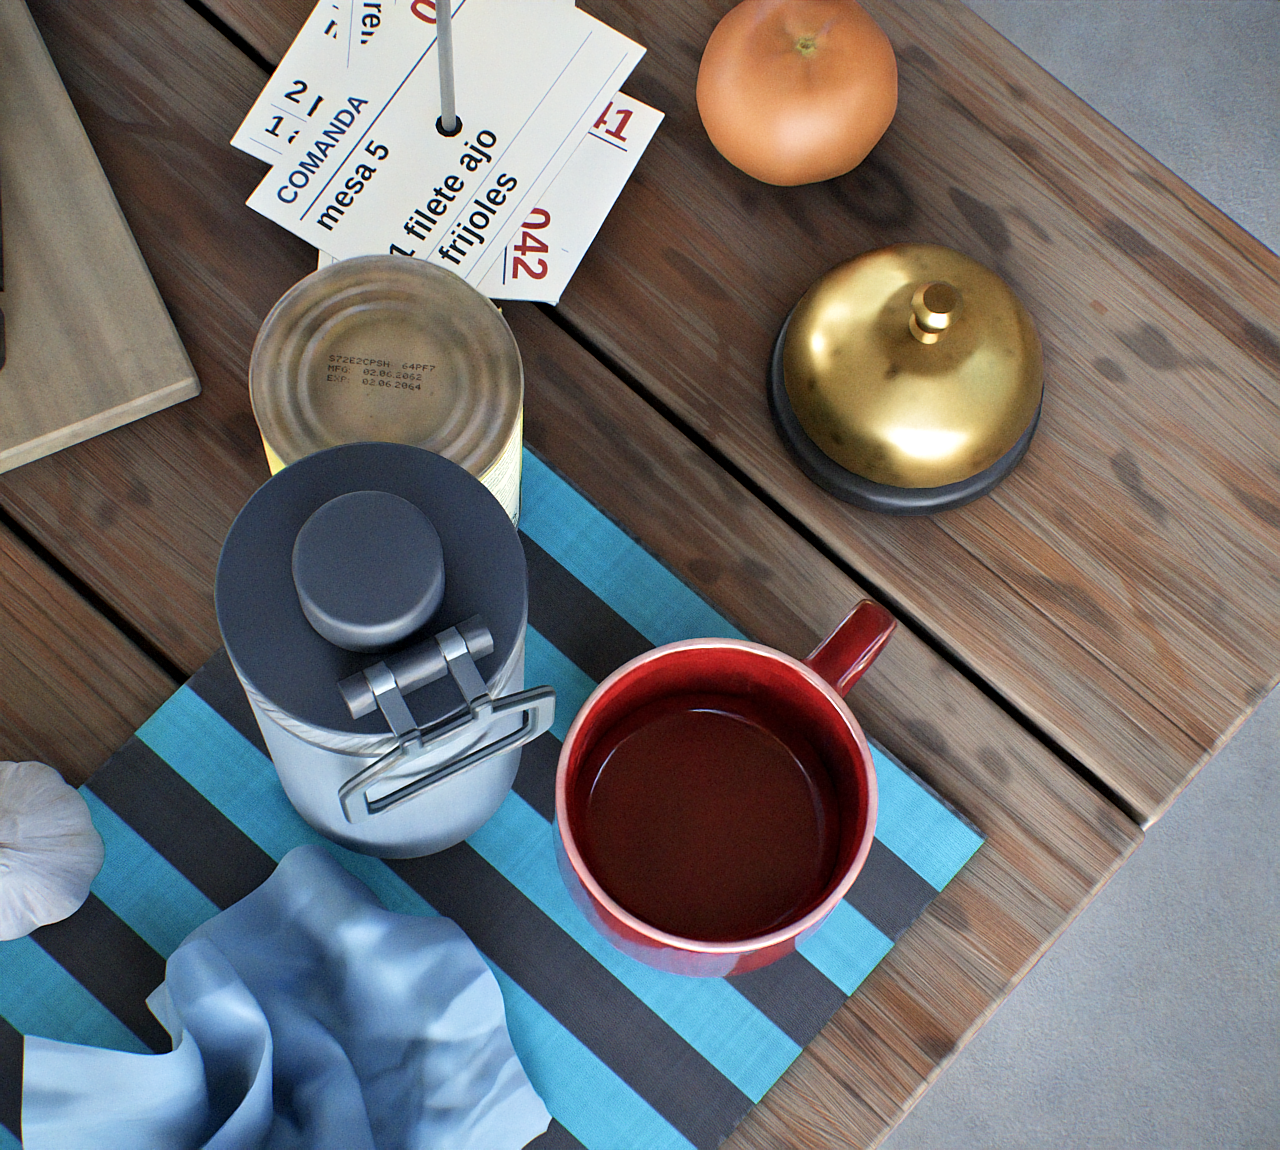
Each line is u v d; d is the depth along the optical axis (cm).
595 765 77.9
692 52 86.6
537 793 78.6
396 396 71.6
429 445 71.2
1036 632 81.3
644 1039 76.6
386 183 82.1
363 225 81.6
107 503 81.2
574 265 81.8
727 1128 76.0
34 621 79.9
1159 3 198.7
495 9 84.0
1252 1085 175.1
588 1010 76.8
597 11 86.9
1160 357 84.2
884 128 83.0
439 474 63.7
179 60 85.7
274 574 62.7
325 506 61.0
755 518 82.0
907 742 80.1
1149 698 80.8
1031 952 78.4
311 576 60.5
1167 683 81.0
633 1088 76.2
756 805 78.0
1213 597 81.9
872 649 74.7
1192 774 80.2
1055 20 197.9
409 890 77.6
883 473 79.7
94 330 81.3
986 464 80.1
